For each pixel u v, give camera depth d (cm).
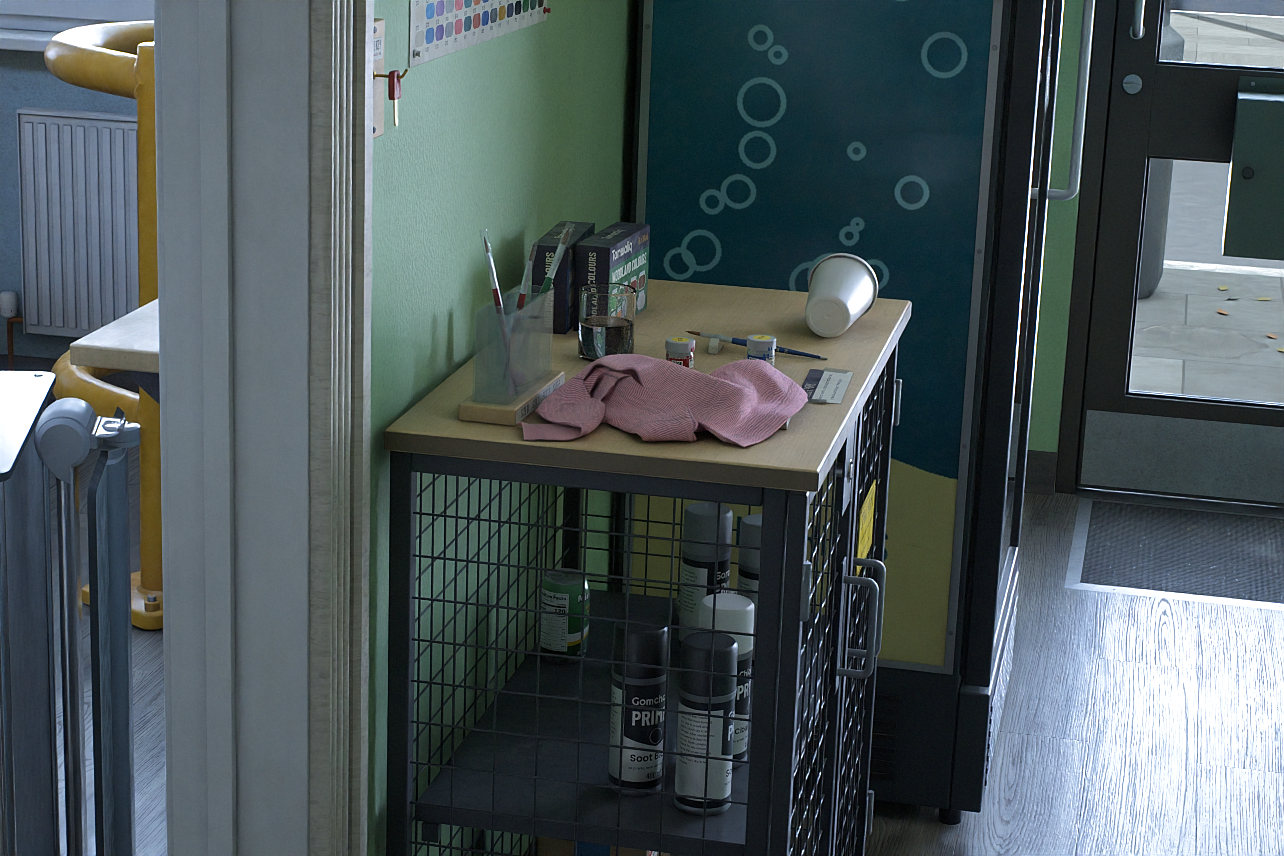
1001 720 438.7
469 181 296.7
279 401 247.6
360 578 260.6
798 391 281.9
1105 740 431.6
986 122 363.7
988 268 369.4
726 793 283.8
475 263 302.6
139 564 502.3
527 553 330.8
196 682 257.8
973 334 372.1
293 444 248.5
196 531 253.3
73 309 608.6
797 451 265.8
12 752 274.3
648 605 350.6
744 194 374.4
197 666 257.3
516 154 316.8
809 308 315.0
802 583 264.1
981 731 388.1
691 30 369.8
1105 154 552.8
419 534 280.1
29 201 603.8
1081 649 474.7
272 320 245.6
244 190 242.7
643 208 378.2
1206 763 423.4
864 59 365.4
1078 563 523.7
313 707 256.2
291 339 245.6
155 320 321.0
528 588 344.8
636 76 373.5
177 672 257.9
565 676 323.2
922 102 365.1
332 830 262.1
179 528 253.6
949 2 360.6
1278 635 486.2
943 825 395.4
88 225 602.6
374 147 260.1
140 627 466.0
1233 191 537.0
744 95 370.6
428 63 276.1
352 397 255.0
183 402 249.9
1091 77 547.9
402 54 266.6
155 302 330.8
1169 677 462.0
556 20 330.6
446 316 292.4
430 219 282.4
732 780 293.0
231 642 254.4
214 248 243.7
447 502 300.3
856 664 334.1
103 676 278.4
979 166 365.7
